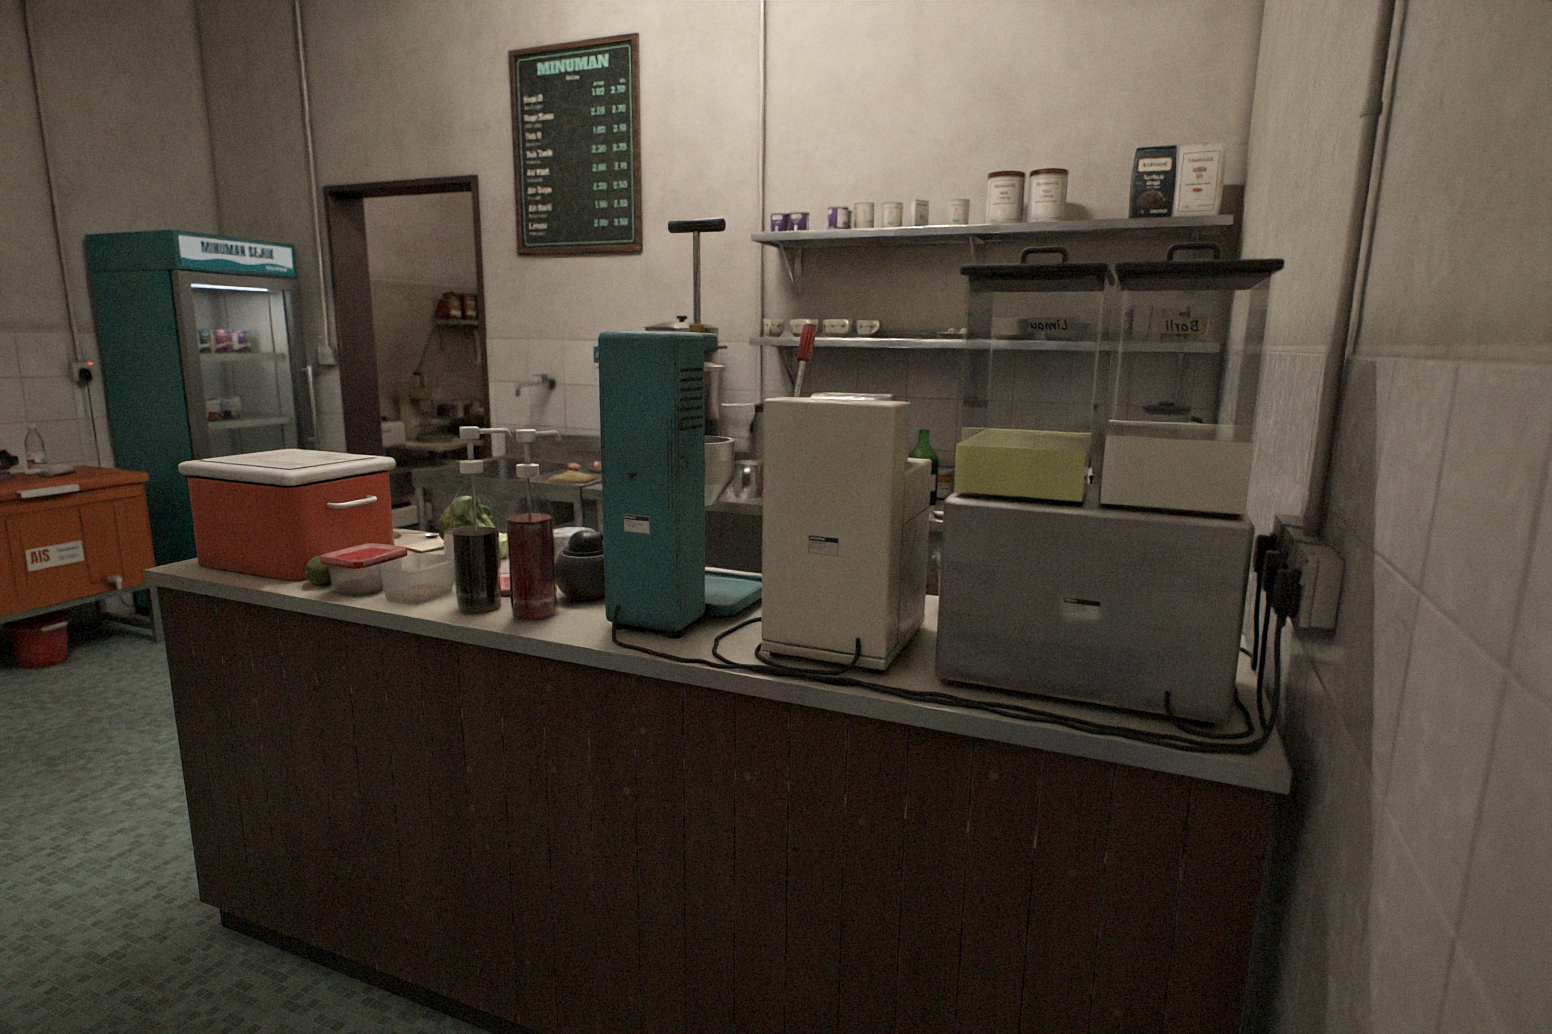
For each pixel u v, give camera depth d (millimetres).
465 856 1663
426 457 5877
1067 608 1195
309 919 1890
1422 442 780
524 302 3938
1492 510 615
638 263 3677
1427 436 768
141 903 2157
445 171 3977
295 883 1886
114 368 4083
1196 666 1143
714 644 1442
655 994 1538
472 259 6337
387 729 1684
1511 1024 517
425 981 1776
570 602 1681
